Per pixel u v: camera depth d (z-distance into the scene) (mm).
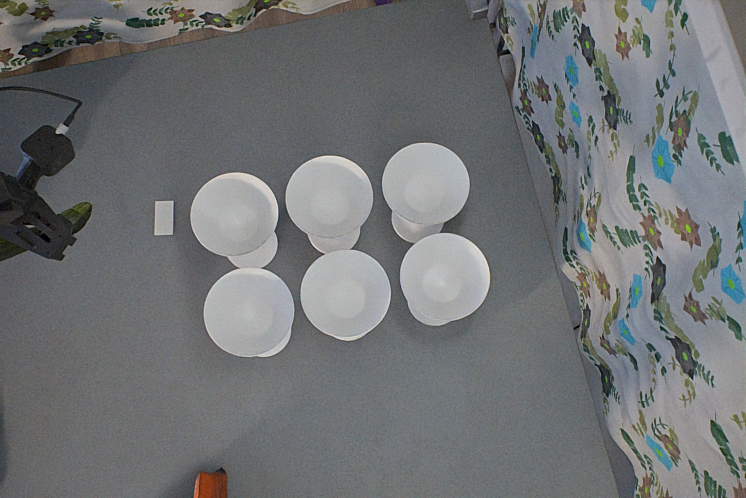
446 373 1174
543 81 1128
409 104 1276
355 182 1092
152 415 1165
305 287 1045
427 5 1317
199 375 1177
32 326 1198
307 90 1284
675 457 959
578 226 1084
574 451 1145
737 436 768
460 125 1266
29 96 1288
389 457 1146
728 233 714
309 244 1223
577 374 1171
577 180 1092
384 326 1191
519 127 1676
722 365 781
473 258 1059
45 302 1207
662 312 859
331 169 1096
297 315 1197
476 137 1261
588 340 1131
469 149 1256
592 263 1085
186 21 1284
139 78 1293
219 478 1023
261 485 1139
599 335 1079
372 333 1189
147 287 1210
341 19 1313
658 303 866
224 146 1263
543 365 1175
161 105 1281
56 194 1247
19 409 1169
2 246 1019
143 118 1276
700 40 241
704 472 890
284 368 1178
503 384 1169
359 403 1165
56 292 1210
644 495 1087
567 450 1145
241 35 1309
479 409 1161
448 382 1170
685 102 732
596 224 1007
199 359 1183
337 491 1136
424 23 1310
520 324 1189
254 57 1299
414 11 1315
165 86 1289
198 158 1259
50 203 1244
